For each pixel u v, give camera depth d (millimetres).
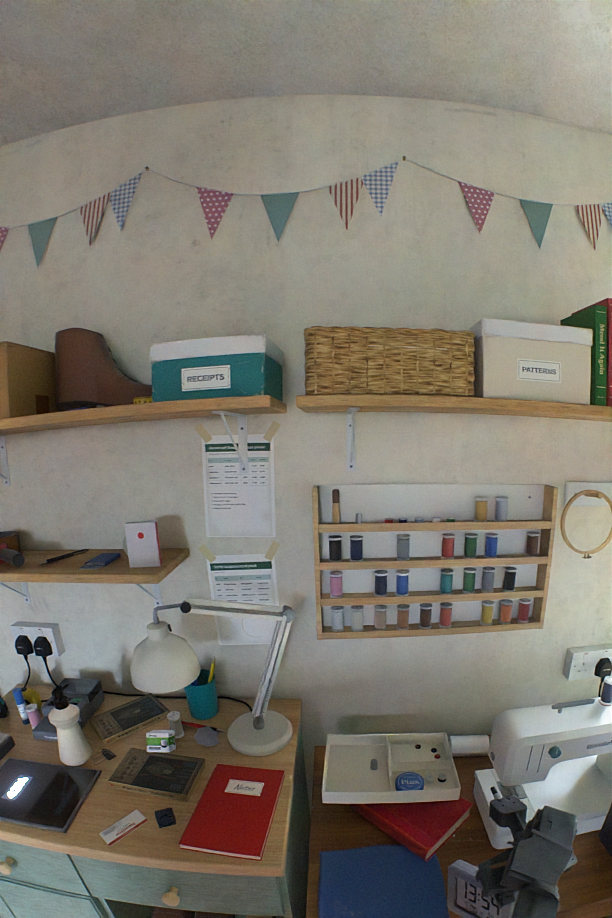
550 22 489
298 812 893
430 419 942
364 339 700
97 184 760
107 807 664
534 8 464
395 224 833
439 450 959
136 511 953
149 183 772
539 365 737
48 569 803
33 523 943
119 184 766
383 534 992
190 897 615
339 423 934
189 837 613
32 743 798
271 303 864
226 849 597
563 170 807
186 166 769
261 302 862
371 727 1123
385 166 792
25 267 793
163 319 855
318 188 800
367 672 1081
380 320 885
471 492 979
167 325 859
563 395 751
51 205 761
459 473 974
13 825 576
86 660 1038
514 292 880
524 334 721
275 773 783
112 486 936
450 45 581
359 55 620
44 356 759
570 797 790
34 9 382
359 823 844
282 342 886
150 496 947
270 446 937
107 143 734
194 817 657
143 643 757
